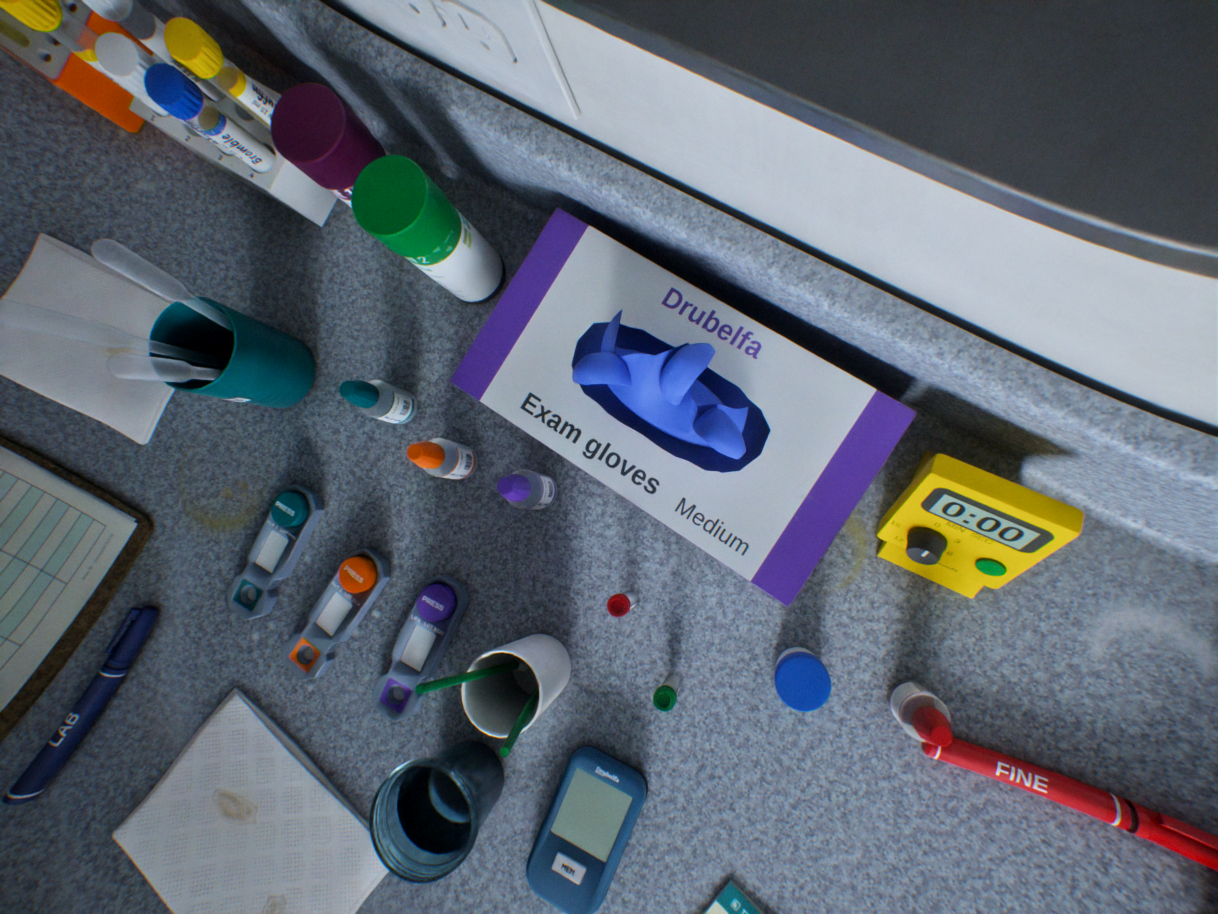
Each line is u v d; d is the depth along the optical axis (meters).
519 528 0.470
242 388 0.451
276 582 0.496
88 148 0.562
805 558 0.367
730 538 0.375
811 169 0.282
